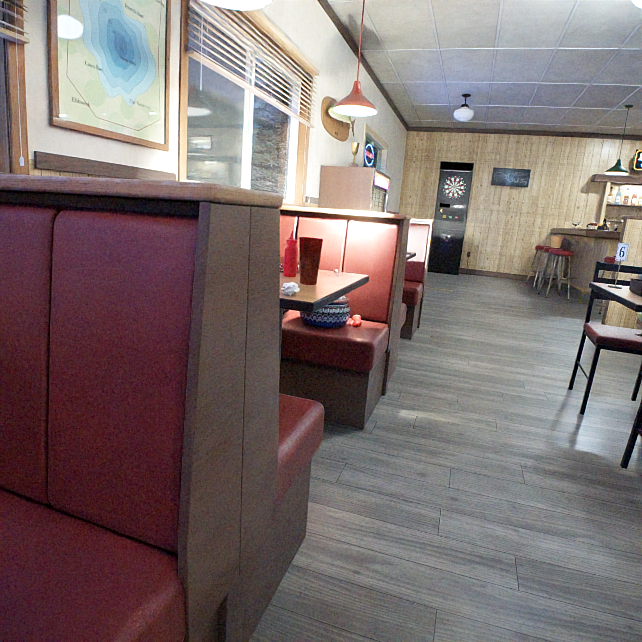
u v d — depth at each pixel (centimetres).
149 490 66.9
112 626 55.7
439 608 115.2
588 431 227.6
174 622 64.3
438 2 375.6
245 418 77.1
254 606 102.4
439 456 193.3
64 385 70.2
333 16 408.2
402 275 248.0
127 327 65.3
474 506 159.9
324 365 212.6
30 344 71.8
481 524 150.2
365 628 108.0
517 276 893.5
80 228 66.4
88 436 69.7
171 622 63.5
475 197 889.6
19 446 74.9
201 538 67.8
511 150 851.4
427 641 105.4
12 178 67.2
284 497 112.4
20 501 77.3
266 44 287.2
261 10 287.0
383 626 108.9
